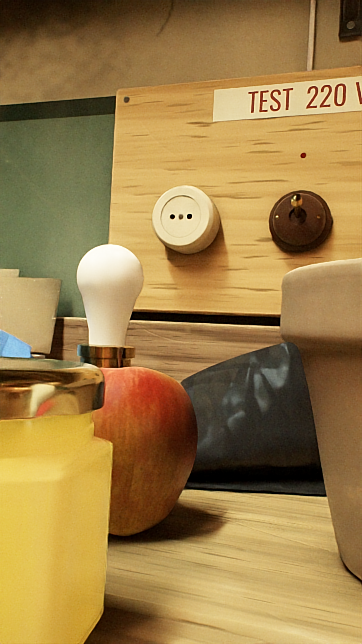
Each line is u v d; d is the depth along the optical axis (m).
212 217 0.562
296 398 0.289
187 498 0.253
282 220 0.547
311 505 0.253
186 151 0.607
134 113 0.627
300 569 0.182
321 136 0.564
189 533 0.209
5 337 0.431
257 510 0.241
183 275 0.602
